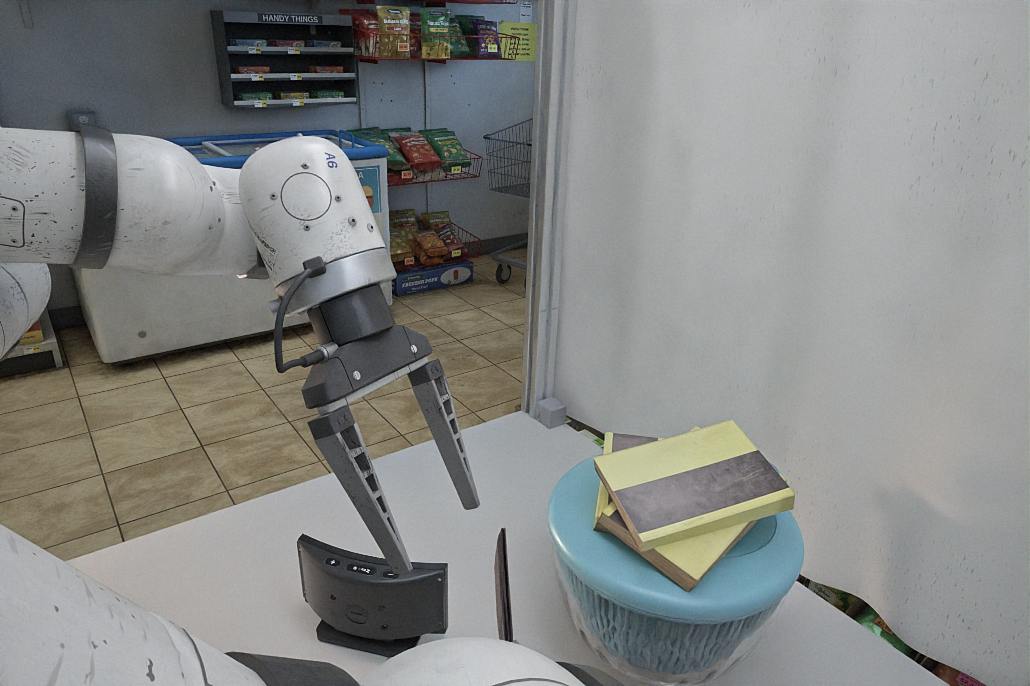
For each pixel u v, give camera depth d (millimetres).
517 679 167
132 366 2970
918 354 724
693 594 626
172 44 3157
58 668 95
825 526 843
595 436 1771
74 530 2021
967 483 697
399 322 3497
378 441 2500
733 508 657
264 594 824
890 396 758
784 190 805
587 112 1037
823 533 847
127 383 2832
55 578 107
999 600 710
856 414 784
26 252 408
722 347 915
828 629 802
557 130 1033
